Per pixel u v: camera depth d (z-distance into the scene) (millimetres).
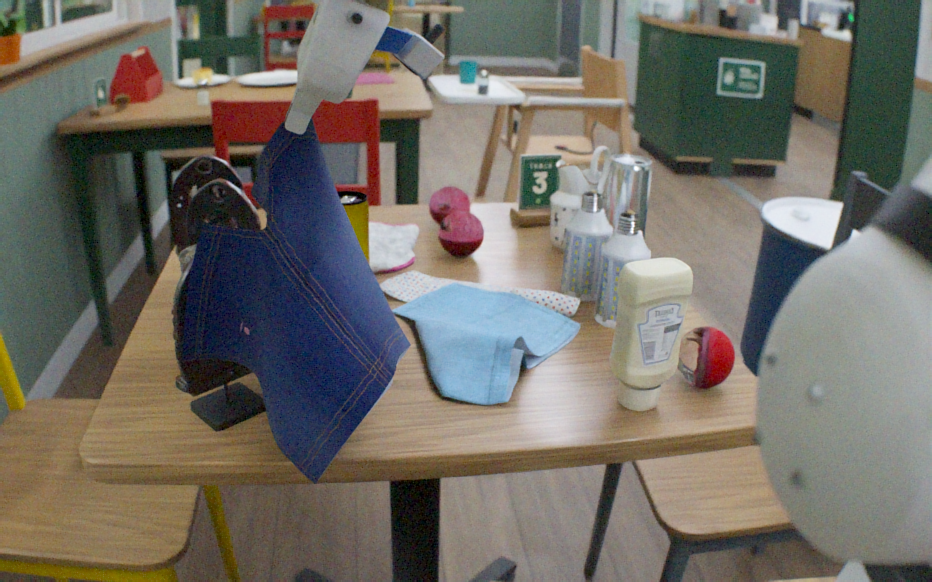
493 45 8394
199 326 640
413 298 948
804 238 1363
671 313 689
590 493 1743
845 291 187
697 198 3951
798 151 5217
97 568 882
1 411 1674
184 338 633
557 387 767
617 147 4938
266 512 1647
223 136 1606
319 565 1501
